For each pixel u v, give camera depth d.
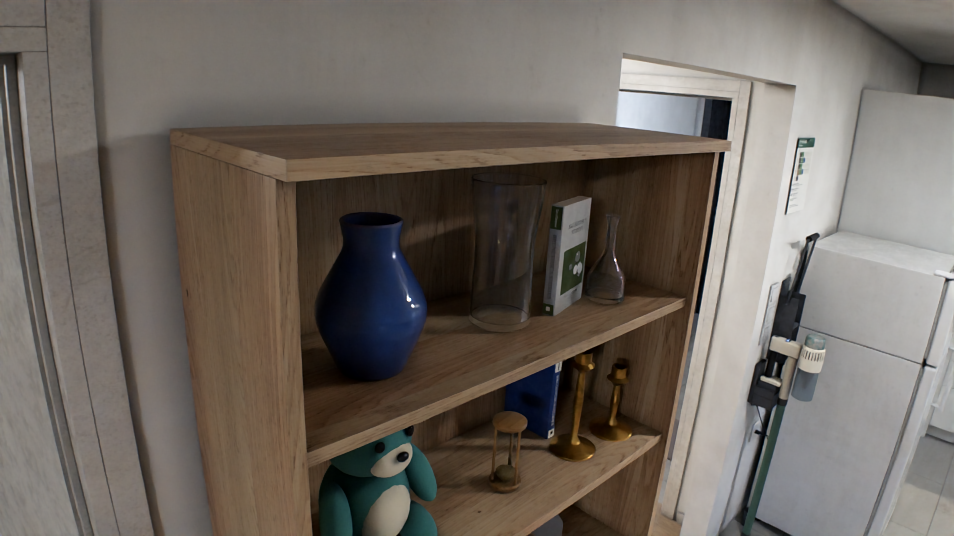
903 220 2.659
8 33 0.523
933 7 1.940
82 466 0.673
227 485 0.706
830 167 2.568
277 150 0.494
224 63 0.698
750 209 2.238
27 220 0.647
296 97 0.776
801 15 1.936
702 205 1.025
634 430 1.160
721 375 2.430
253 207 0.503
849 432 2.449
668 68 2.535
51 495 0.897
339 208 0.819
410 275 0.704
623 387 1.209
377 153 0.505
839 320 2.425
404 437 0.762
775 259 2.289
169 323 0.727
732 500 2.752
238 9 0.693
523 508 0.924
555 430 1.149
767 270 2.249
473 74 0.981
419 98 0.917
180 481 0.784
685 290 1.074
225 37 0.691
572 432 1.078
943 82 3.693
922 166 2.561
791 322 2.415
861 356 2.376
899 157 2.629
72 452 0.741
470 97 0.988
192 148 0.600
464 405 1.107
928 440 3.587
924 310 2.171
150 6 0.622
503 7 0.990
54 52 0.558
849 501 2.478
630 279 1.158
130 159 0.650
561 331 0.891
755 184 2.208
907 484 3.134
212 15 0.673
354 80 0.830
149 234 0.685
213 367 0.660
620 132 0.966
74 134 0.592
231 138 0.571
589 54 1.178
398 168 0.520
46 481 0.895
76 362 0.645
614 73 1.251
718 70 1.613
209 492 0.779
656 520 2.858
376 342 0.668
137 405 0.720
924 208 2.582
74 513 0.830
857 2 2.090
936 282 2.126
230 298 0.580
